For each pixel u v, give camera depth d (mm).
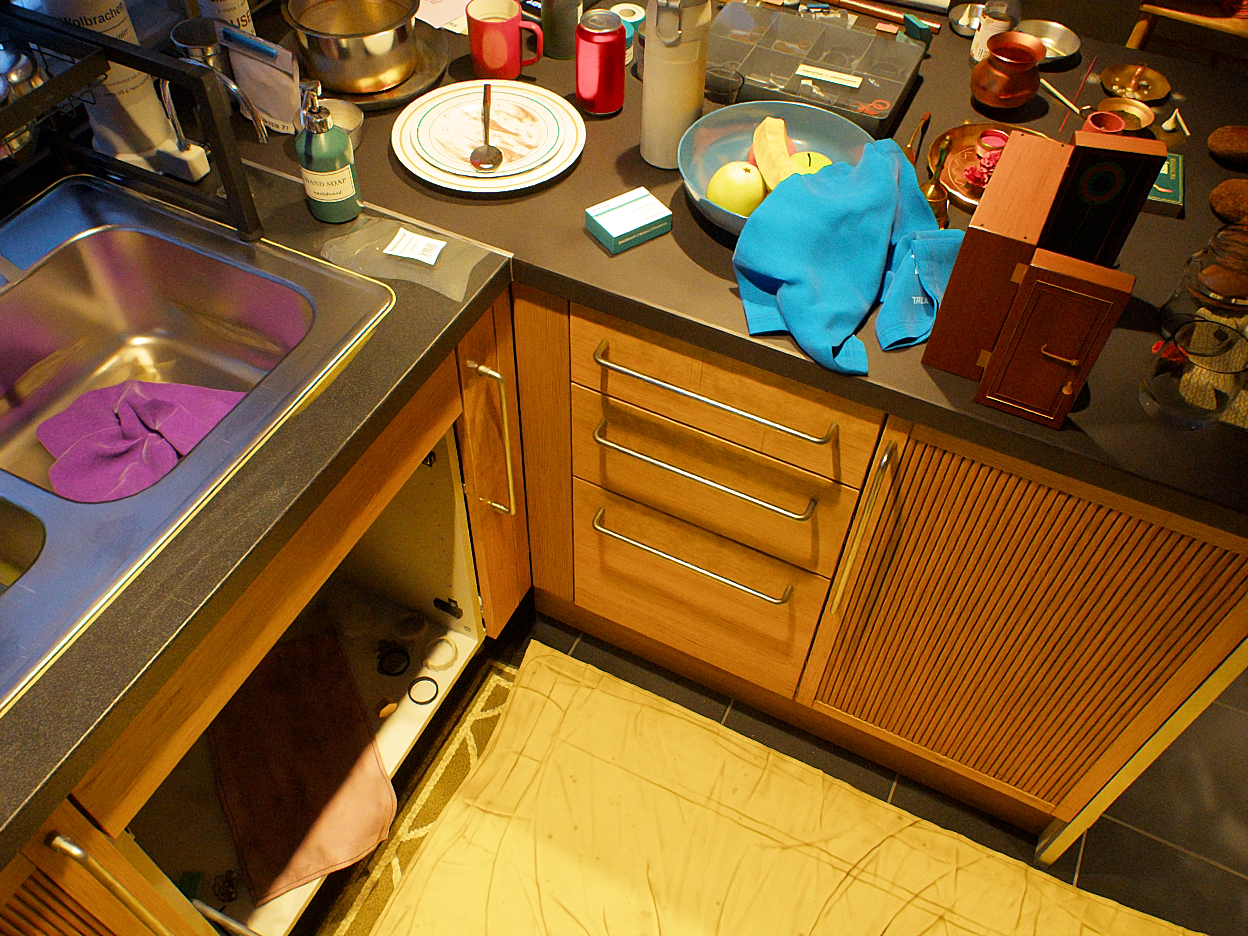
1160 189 1329
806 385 1193
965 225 1307
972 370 1127
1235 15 2571
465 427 1346
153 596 941
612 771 1793
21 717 867
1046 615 1288
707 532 1479
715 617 1628
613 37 1350
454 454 1384
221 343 1346
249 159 1354
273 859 1504
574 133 1382
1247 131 1388
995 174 1062
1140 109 1427
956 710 1517
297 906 1470
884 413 1170
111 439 1248
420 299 1197
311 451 1052
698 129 1305
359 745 1613
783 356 1163
